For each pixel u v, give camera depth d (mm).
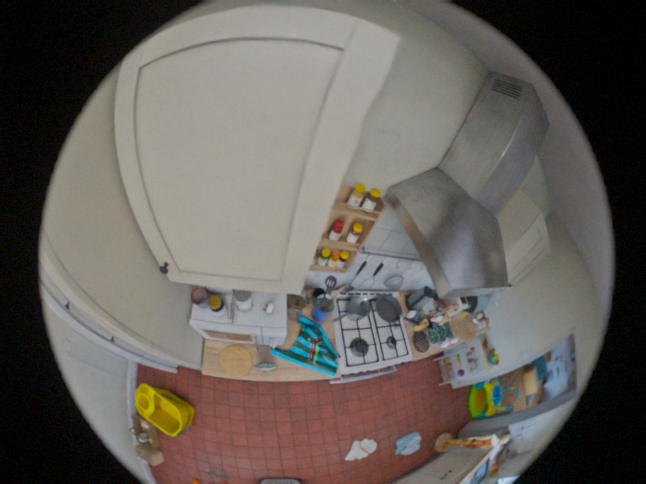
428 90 336
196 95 132
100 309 137
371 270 1144
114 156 121
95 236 126
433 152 539
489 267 451
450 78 270
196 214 309
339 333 1104
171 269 422
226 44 76
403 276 1269
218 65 104
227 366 748
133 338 244
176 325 514
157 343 359
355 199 633
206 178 255
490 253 458
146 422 514
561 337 465
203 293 672
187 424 755
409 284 1395
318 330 1007
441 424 1381
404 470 903
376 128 475
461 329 1382
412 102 385
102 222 143
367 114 203
